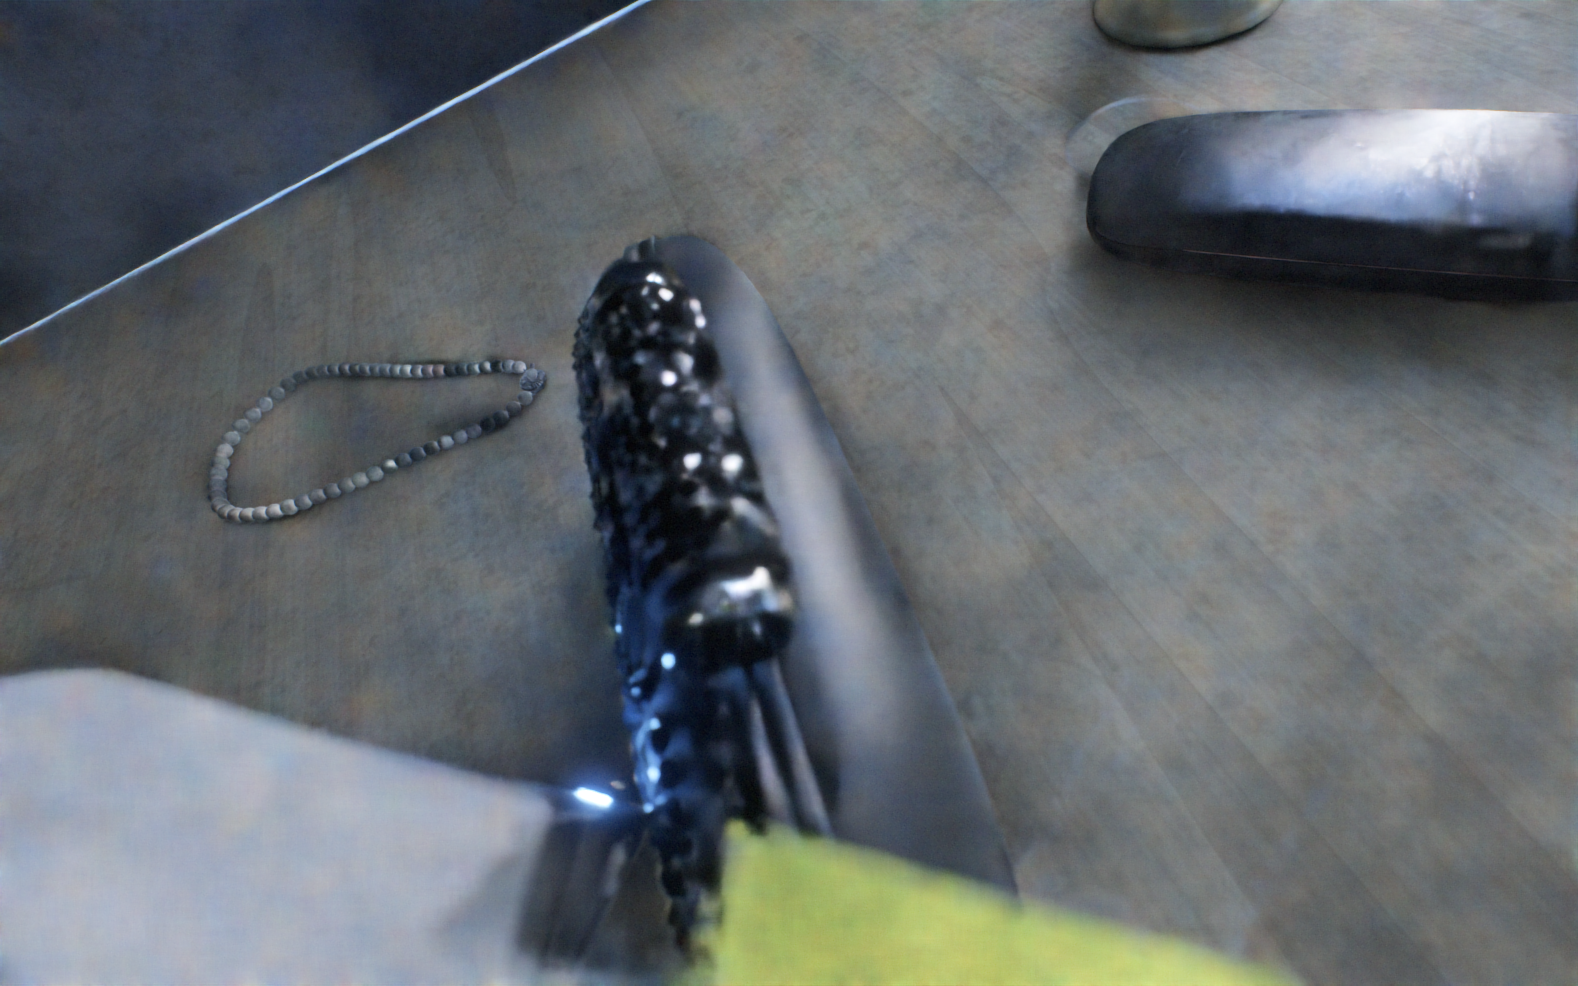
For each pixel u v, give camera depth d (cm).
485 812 5.2
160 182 46.0
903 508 23.0
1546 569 17.3
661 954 18.1
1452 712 16.4
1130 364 23.6
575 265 35.2
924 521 22.6
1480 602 17.3
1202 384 22.5
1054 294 26.0
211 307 43.3
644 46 46.2
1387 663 17.2
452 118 48.3
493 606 25.4
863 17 40.5
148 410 38.9
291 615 27.9
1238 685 17.8
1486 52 26.6
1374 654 17.4
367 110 47.9
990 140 31.7
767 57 41.0
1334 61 28.5
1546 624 16.8
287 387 35.6
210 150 45.9
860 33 39.6
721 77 41.3
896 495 23.4
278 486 32.4
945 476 23.2
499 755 22.3
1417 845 15.3
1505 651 16.7
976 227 29.0
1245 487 20.4
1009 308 26.3
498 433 30.2
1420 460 19.5
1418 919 14.7
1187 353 23.2
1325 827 15.9
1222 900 15.7
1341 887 15.3
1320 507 19.5
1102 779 17.5
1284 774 16.6
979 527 22.0
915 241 29.5
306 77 45.3
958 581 21.2
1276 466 20.5
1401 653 17.2
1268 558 19.2
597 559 25.3
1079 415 23.1
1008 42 35.3
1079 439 22.6
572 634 23.9
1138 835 16.7
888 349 26.8
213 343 40.9
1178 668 18.4
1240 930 15.4
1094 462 22.1
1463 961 14.2
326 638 26.8
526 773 21.7
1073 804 17.4
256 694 26.3
